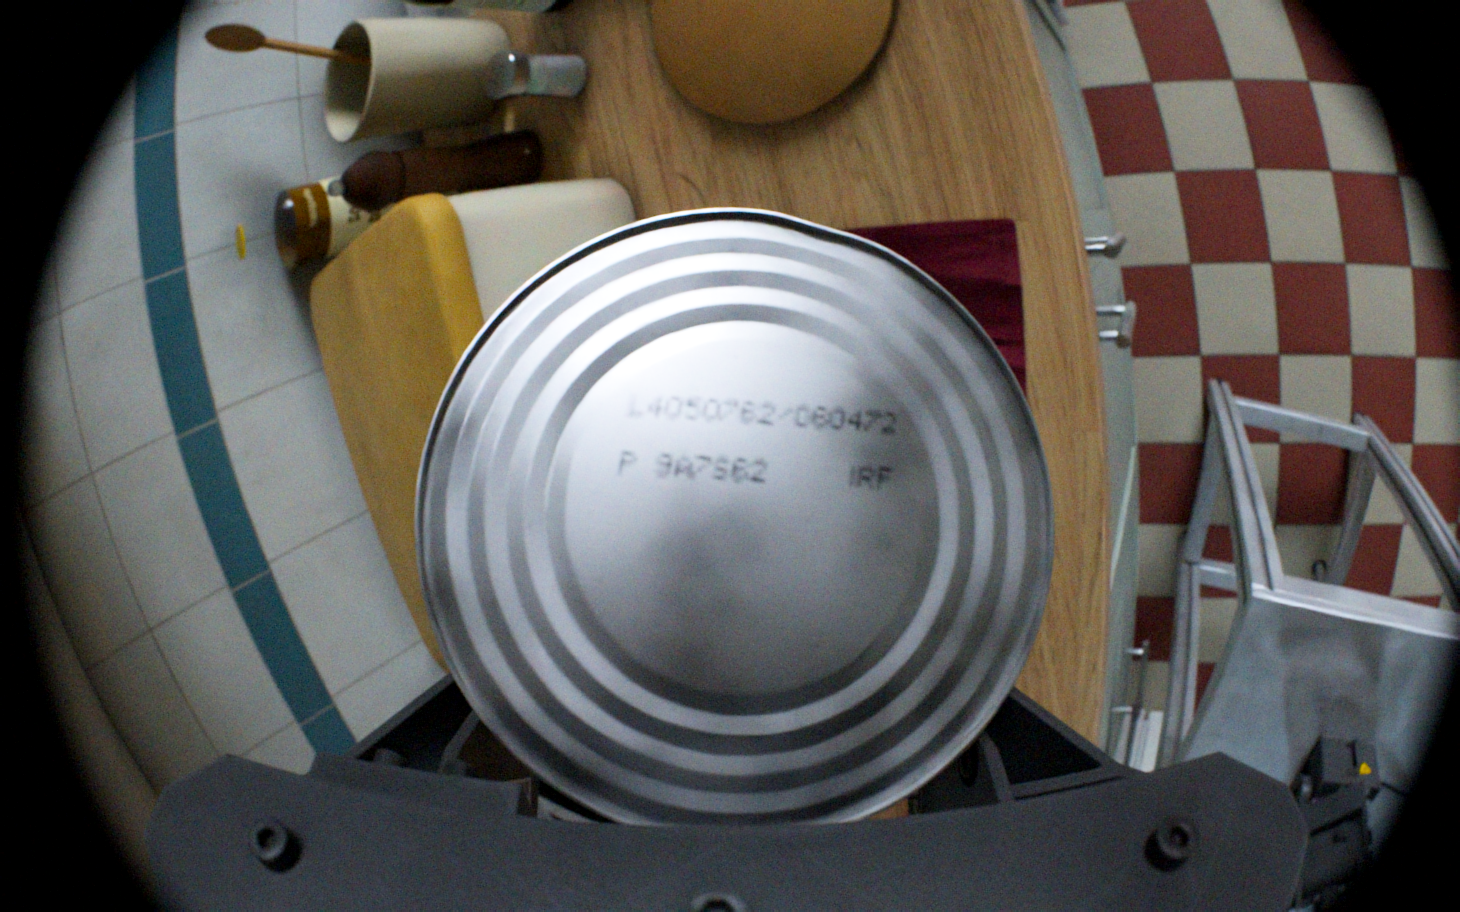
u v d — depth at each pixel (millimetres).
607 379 76
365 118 421
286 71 460
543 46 479
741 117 405
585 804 66
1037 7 620
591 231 457
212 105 399
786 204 425
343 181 395
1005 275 363
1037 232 342
